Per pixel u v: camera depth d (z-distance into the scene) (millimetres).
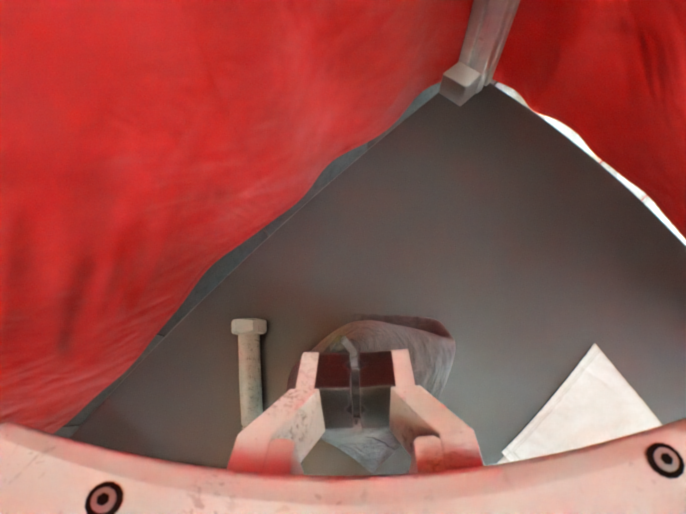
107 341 260
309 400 80
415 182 359
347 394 84
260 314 324
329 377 87
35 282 167
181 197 241
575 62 293
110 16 112
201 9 138
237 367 308
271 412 76
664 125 255
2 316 154
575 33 263
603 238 321
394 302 318
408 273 326
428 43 327
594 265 312
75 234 178
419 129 383
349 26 227
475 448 61
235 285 335
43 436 56
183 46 149
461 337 302
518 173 355
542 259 320
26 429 57
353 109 319
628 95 270
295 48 210
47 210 152
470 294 314
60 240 170
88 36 112
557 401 270
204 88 180
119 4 110
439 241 335
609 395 262
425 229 340
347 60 258
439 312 311
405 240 338
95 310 229
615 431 249
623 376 270
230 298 331
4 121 107
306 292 328
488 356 294
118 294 243
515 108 388
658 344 275
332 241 343
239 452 64
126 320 269
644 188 331
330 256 338
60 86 120
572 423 259
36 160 132
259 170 278
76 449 54
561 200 340
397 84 327
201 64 166
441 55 362
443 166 364
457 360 295
